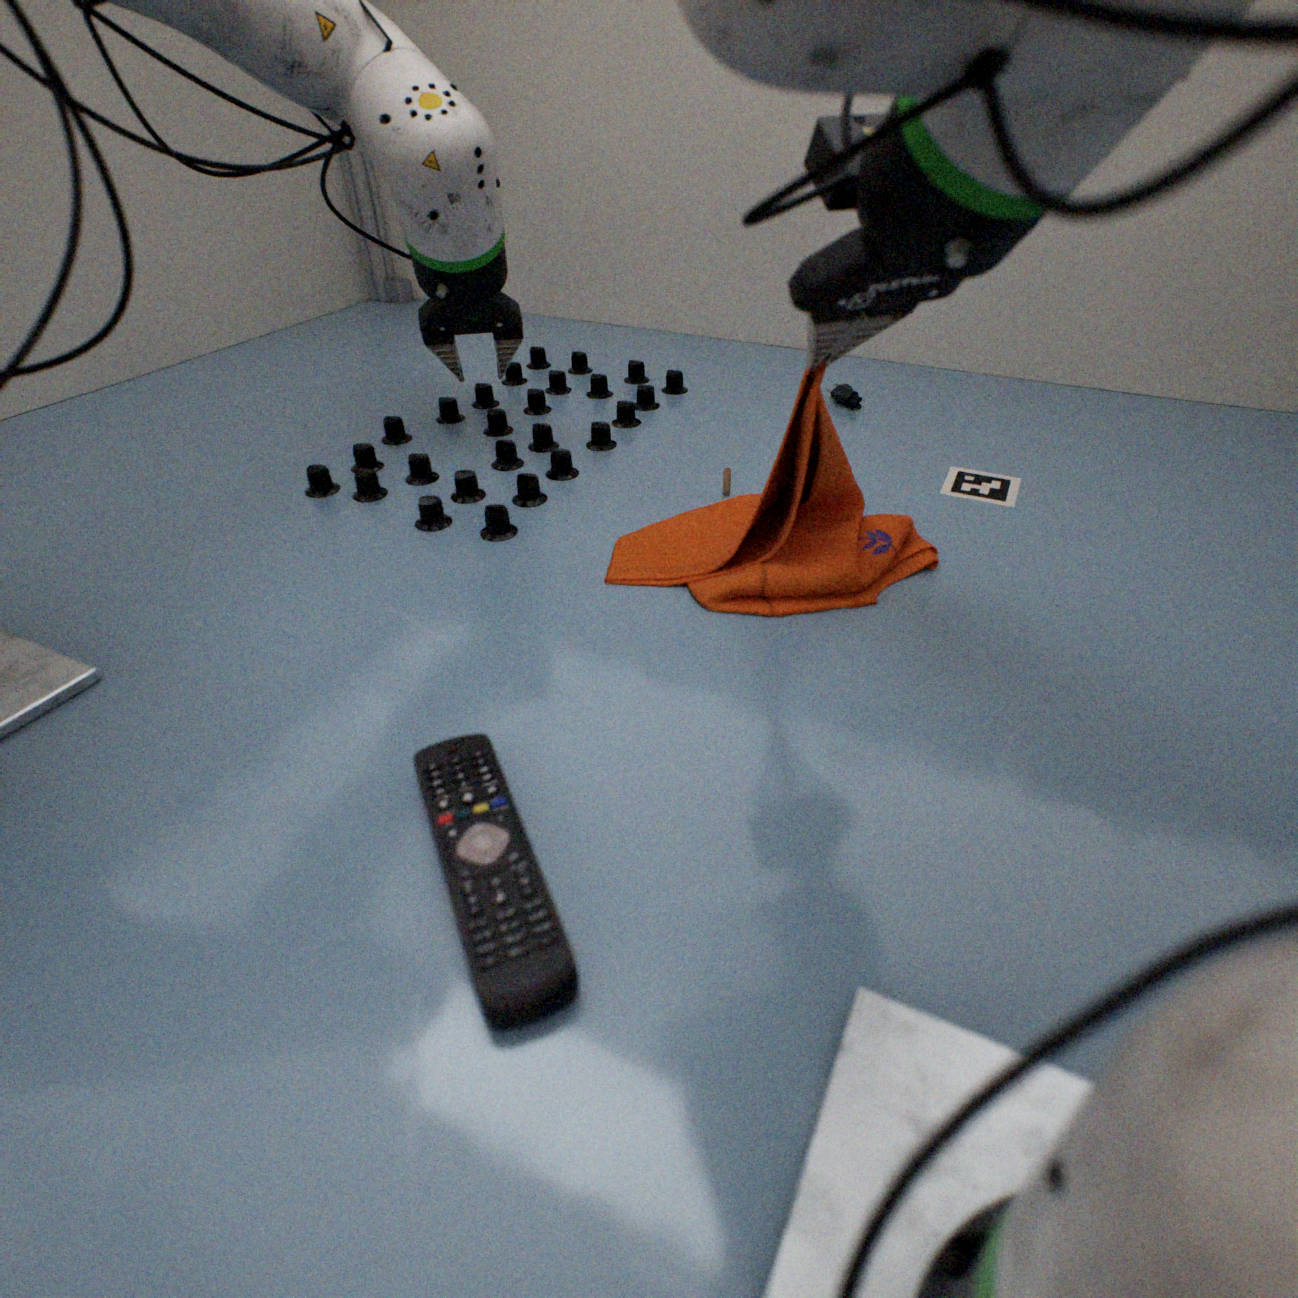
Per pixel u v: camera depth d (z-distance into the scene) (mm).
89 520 829
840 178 433
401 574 739
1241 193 944
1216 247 980
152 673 624
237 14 632
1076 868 468
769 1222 328
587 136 1239
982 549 766
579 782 528
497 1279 314
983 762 539
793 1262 308
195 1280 316
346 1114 363
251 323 1338
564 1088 372
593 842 488
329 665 630
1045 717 574
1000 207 382
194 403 1103
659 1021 397
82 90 1048
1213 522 805
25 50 989
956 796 515
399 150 703
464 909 425
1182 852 477
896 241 425
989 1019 396
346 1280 315
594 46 1165
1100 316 1070
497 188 767
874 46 272
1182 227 983
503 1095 369
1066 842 484
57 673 606
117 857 481
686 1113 362
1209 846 480
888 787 522
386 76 703
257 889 462
